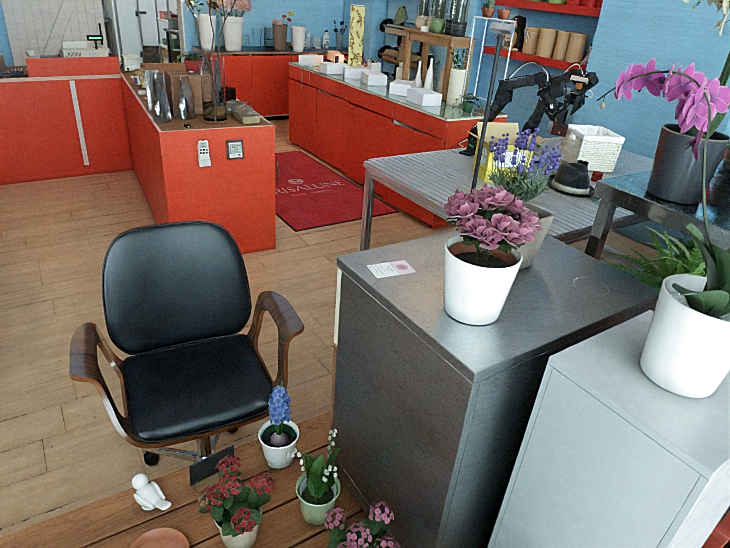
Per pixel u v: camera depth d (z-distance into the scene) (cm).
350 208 456.1
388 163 277.9
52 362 253.5
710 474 63.9
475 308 89.4
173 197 325.2
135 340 174.4
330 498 123.5
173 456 196.4
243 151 333.4
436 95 419.3
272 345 279.9
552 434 85.5
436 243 120.5
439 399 90.0
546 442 87.1
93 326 164.2
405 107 424.7
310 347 281.0
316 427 151.6
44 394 234.3
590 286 108.0
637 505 74.2
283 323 171.9
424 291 101.0
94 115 462.1
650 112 409.0
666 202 110.2
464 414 84.9
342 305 113.5
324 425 152.5
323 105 539.9
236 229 356.9
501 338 89.1
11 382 239.0
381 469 114.8
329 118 535.3
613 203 117.8
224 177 335.3
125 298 169.3
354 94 483.3
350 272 107.2
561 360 81.8
